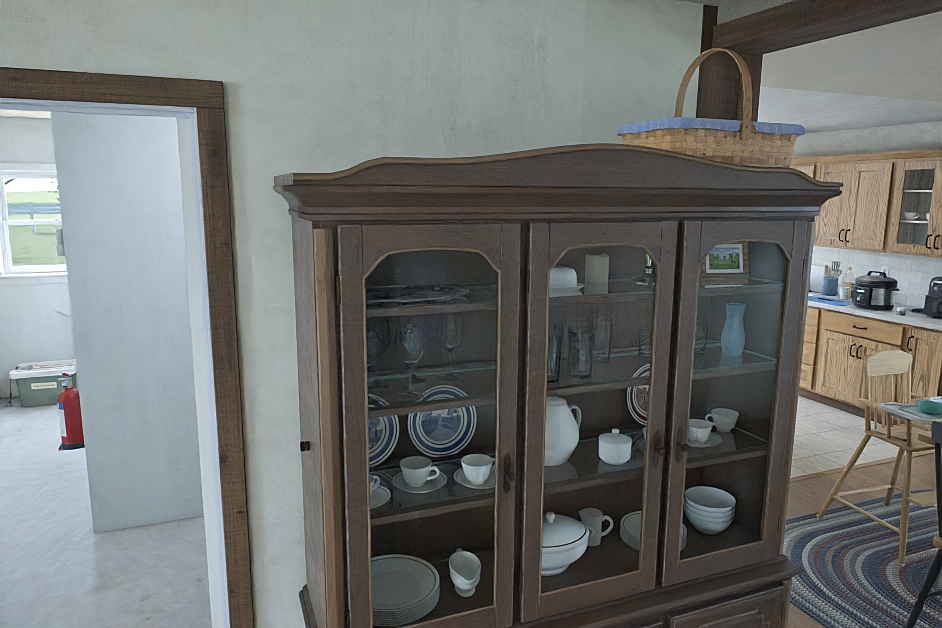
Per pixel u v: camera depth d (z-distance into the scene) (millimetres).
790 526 3699
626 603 1852
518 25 1872
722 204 1753
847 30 1834
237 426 1757
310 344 1510
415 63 1783
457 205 1481
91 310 3395
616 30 1988
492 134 1899
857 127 5881
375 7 1720
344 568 1538
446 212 1479
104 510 3581
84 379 3437
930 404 3357
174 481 3691
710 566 1949
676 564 1897
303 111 1698
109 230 3364
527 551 1696
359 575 1532
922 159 5145
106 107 1565
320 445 1467
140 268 3447
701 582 1955
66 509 3840
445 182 1429
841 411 5677
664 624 1887
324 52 1693
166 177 3420
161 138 3381
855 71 3203
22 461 4510
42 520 3711
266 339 1761
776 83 3569
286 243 1738
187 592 3058
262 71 1647
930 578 2731
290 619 1921
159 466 3648
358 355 1442
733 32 2014
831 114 4937
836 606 2981
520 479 1677
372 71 1745
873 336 5277
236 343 1721
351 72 1726
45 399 5667
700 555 1927
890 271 5752
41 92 1473
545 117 1951
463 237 1486
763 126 1839
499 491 1634
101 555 3361
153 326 3517
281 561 1881
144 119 3339
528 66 1904
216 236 1659
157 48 1554
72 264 3329
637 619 1837
